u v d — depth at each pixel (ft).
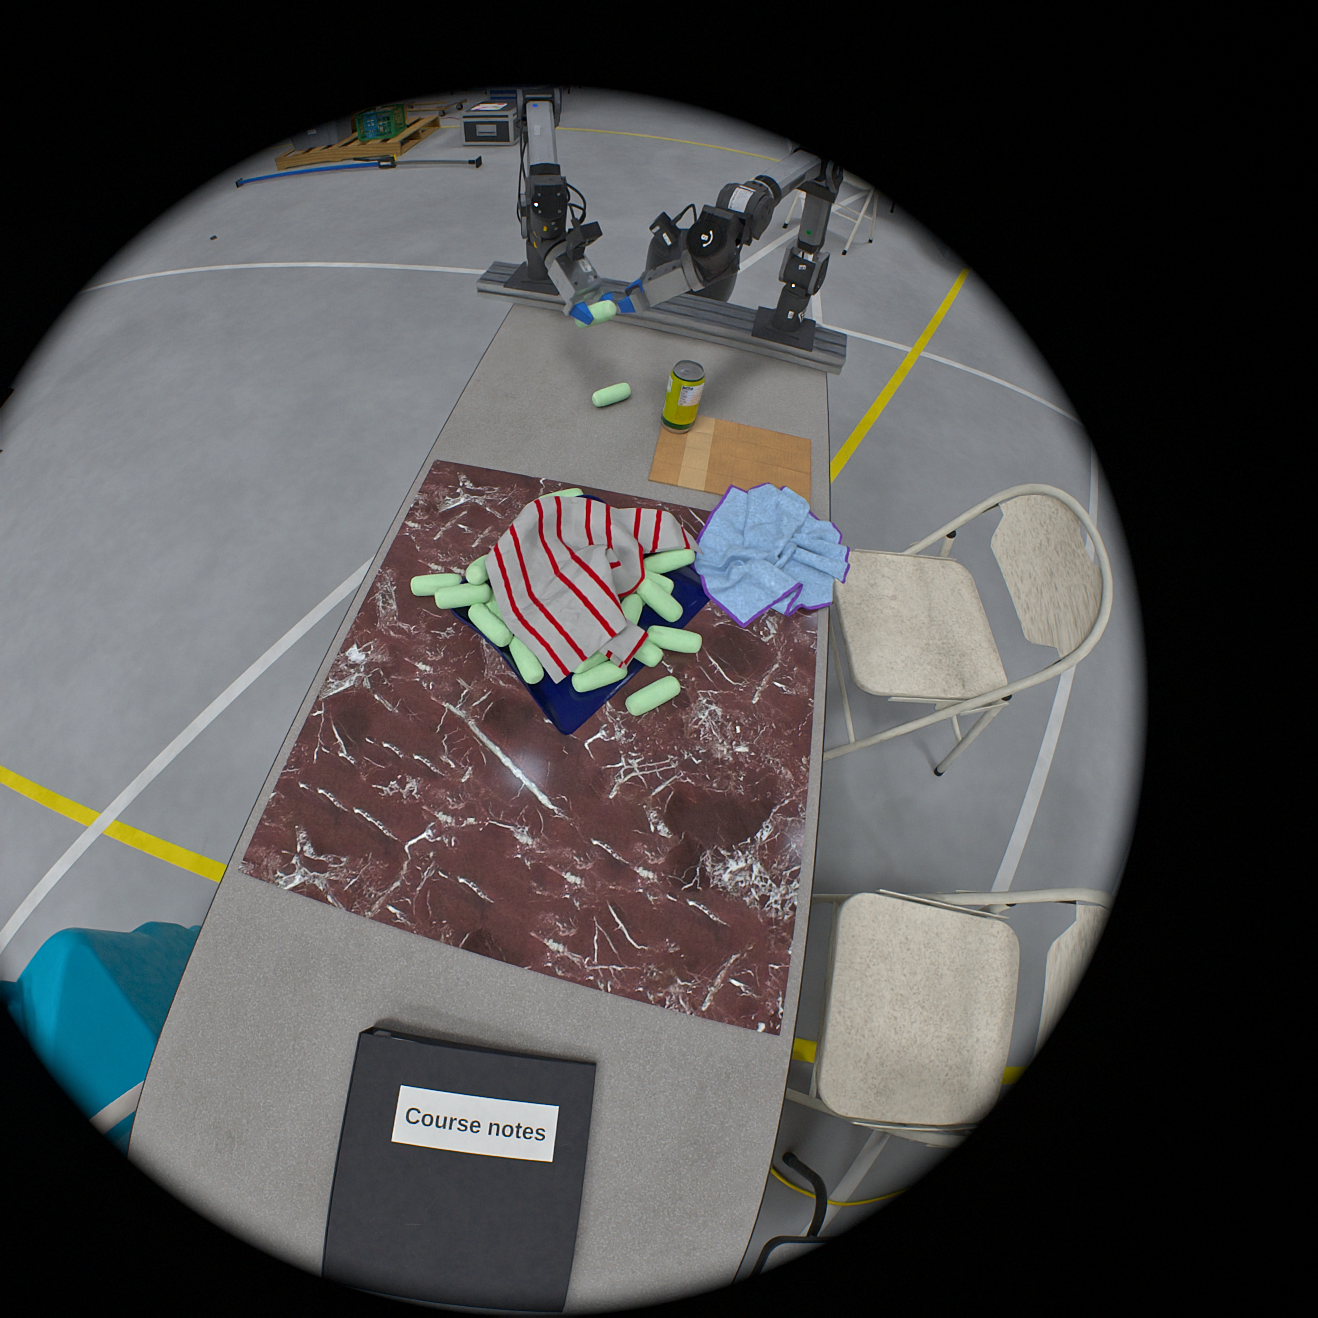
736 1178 1.720
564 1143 1.748
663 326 3.762
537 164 2.548
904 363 7.540
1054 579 3.097
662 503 3.037
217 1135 1.790
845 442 6.701
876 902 3.004
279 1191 1.710
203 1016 1.982
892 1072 2.617
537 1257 1.573
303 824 2.305
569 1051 1.932
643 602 2.648
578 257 2.652
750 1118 1.808
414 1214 1.598
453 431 3.345
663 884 2.173
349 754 2.437
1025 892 2.612
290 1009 2.000
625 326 3.830
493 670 2.605
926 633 3.787
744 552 2.688
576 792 2.342
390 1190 1.623
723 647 2.633
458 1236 1.581
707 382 3.527
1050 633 3.053
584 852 2.234
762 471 3.140
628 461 3.198
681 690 2.539
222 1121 1.814
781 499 2.895
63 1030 2.263
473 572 2.463
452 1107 1.760
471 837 2.270
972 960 2.837
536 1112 1.782
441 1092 1.776
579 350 3.697
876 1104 2.545
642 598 2.586
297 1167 1.753
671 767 2.381
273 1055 1.926
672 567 2.687
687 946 2.071
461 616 2.594
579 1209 1.691
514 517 3.012
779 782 2.341
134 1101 1.959
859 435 6.766
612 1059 1.916
